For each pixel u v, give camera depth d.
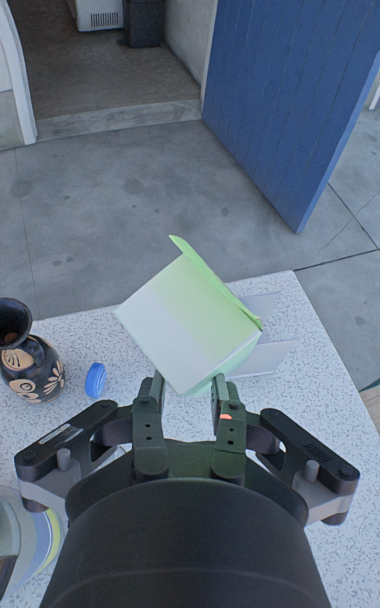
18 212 1.520
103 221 1.540
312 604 0.065
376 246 1.629
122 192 1.642
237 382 0.448
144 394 0.198
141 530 0.076
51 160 1.711
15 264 1.381
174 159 1.800
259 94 1.489
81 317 0.473
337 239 1.625
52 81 2.117
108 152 1.779
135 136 1.867
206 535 0.074
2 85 1.456
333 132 1.216
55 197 1.585
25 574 0.238
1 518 0.203
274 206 1.673
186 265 0.198
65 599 0.065
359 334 1.374
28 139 1.738
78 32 2.592
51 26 2.635
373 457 0.414
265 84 1.430
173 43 2.409
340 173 1.883
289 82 1.305
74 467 0.140
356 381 1.270
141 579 0.062
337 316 1.407
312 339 0.491
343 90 1.099
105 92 2.073
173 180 1.719
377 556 0.352
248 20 1.339
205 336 0.187
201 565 0.066
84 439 0.153
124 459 0.138
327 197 1.769
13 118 1.610
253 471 0.136
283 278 0.541
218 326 0.188
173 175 1.737
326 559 0.348
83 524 0.088
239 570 0.066
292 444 0.154
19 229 1.472
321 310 1.414
